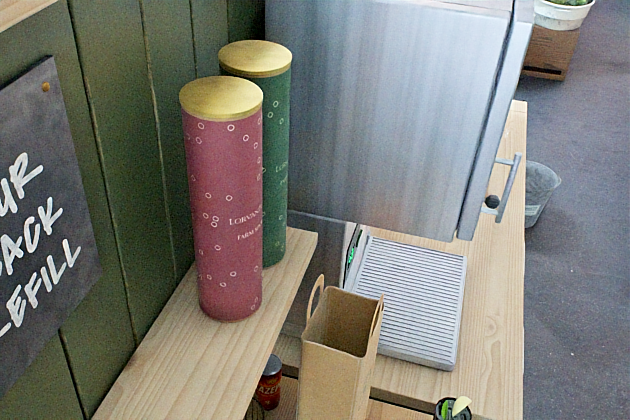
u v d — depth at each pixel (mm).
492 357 1435
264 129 819
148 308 865
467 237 1148
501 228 1810
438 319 1478
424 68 974
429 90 993
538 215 3252
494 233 1790
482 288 1610
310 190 1175
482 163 1049
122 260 761
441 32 934
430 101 1004
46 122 548
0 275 531
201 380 812
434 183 1094
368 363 1076
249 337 872
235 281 839
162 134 793
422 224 1154
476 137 1021
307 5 963
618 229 3316
